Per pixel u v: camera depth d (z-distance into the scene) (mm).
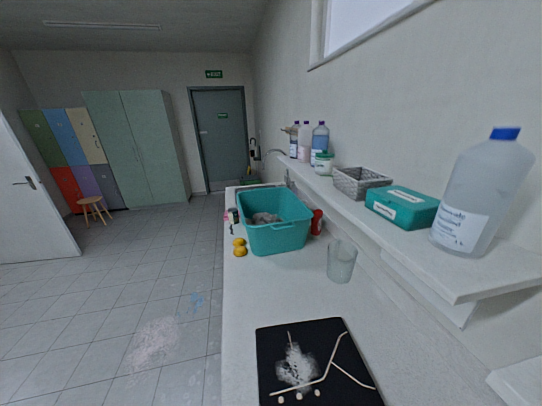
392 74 628
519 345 405
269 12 1934
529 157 280
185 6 1961
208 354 1402
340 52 860
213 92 3718
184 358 1384
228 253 1018
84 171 3316
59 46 2826
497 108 395
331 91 995
